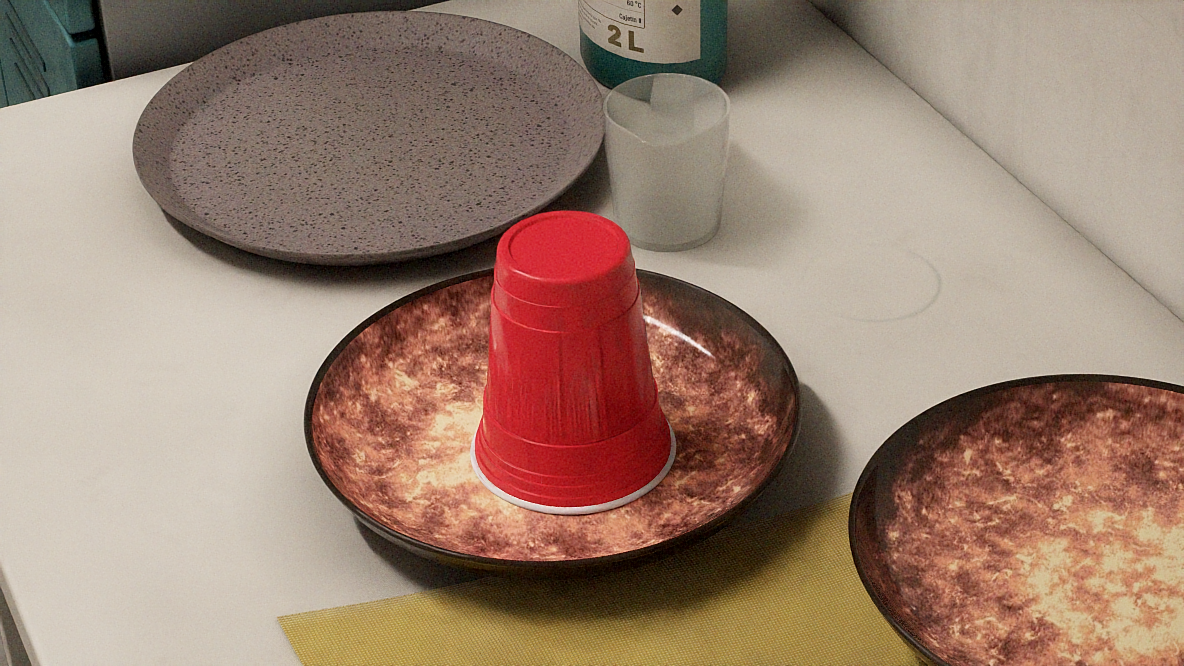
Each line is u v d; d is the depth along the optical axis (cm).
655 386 111.4
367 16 146.7
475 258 128.5
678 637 103.8
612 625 104.5
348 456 112.0
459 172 134.2
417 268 127.8
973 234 129.1
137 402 118.8
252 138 137.8
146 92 144.0
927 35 139.6
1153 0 117.8
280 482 113.4
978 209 131.1
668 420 114.8
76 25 144.0
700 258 127.9
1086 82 125.3
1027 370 119.0
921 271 126.4
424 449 113.5
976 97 136.3
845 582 106.4
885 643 103.1
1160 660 100.4
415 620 105.1
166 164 135.3
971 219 130.3
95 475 114.2
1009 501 109.1
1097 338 121.1
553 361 105.9
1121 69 122.0
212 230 127.9
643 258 128.0
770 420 112.8
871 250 128.1
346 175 134.2
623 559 103.1
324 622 105.1
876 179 133.9
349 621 105.1
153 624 105.5
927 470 109.7
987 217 130.4
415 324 119.5
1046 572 105.1
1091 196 127.9
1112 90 123.3
